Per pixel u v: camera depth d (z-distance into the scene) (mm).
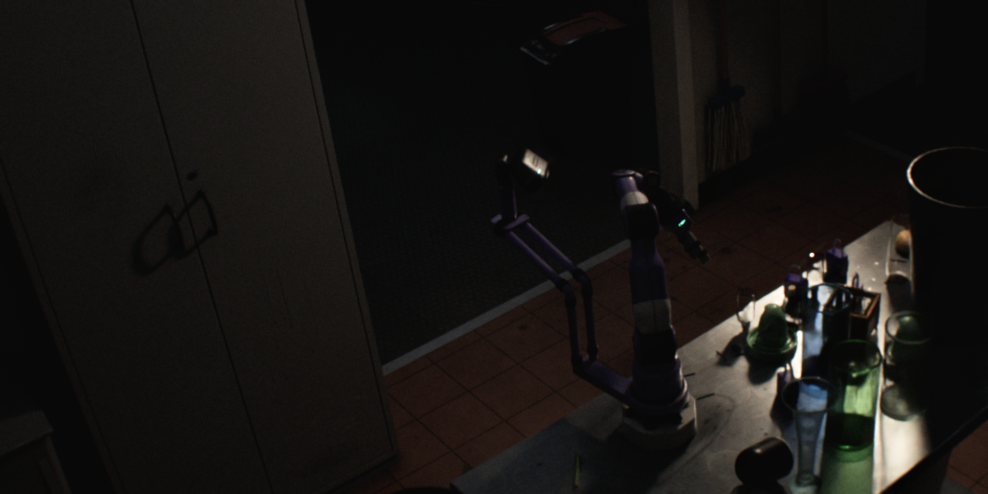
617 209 4774
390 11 6878
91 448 3164
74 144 2703
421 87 5951
